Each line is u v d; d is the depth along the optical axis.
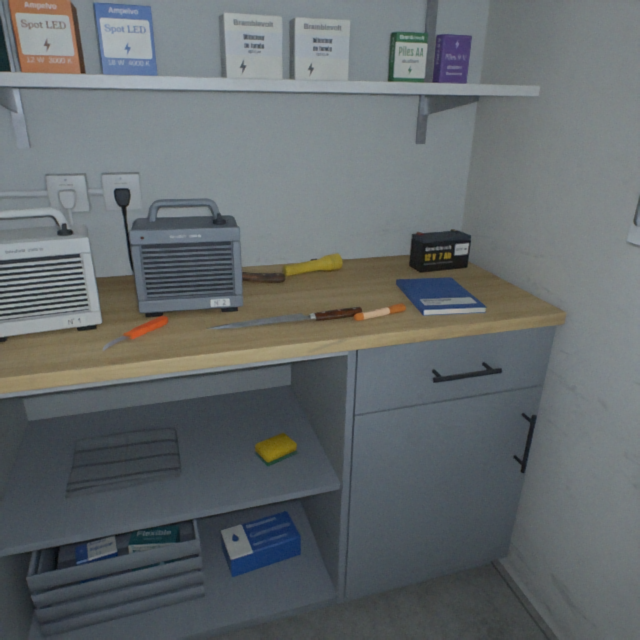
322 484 1.235
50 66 0.969
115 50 0.996
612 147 1.072
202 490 1.209
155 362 0.953
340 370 1.152
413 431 1.228
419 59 1.165
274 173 1.402
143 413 1.493
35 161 1.229
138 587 1.284
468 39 1.182
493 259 1.494
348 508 1.275
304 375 1.472
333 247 1.534
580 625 1.306
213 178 1.361
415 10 1.347
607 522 1.188
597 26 1.077
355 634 1.394
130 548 1.368
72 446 1.350
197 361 0.977
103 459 1.286
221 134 1.326
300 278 1.387
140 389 1.514
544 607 1.435
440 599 1.495
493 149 1.443
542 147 1.263
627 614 1.159
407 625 1.420
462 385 1.218
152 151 1.294
